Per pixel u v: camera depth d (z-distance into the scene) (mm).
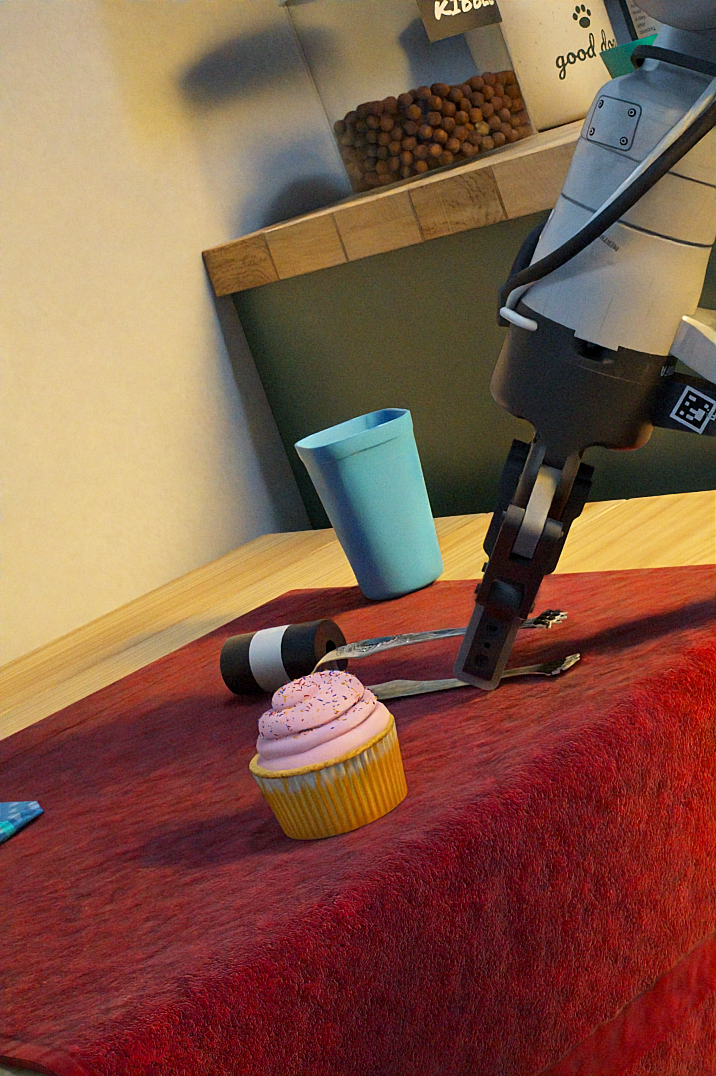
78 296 1401
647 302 796
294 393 1469
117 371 1417
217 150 1487
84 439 1396
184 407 1452
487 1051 726
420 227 1284
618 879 773
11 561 1352
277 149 1524
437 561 1113
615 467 1249
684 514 1091
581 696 824
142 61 1449
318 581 1250
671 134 768
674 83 797
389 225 1304
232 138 1497
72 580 1382
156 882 777
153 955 701
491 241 1256
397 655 994
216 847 795
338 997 683
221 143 1490
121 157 1432
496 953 731
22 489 1361
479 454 1341
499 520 846
